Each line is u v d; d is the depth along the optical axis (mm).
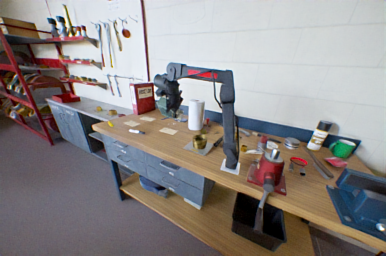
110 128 1039
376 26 697
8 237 1113
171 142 900
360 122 850
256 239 975
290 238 1048
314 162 747
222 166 689
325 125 833
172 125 1162
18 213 1288
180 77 556
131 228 1227
